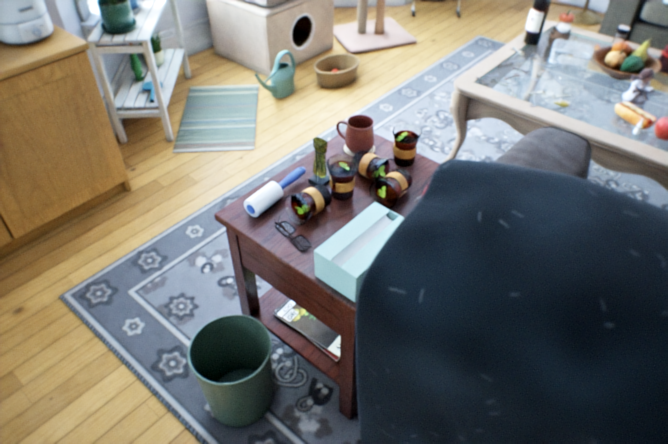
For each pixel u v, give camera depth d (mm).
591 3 3958
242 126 2768
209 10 3221
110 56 2739
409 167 1572
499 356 598
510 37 3605
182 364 1716
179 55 2968
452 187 720
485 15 3889
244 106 2917
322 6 3230
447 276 640
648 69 1972
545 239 618
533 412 600
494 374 610
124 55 2945
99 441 1536
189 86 3094
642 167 1890
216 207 2288
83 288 1951
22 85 1807
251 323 1535
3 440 1539
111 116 2663
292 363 1719
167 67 2861
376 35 3557
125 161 2548
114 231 2187
